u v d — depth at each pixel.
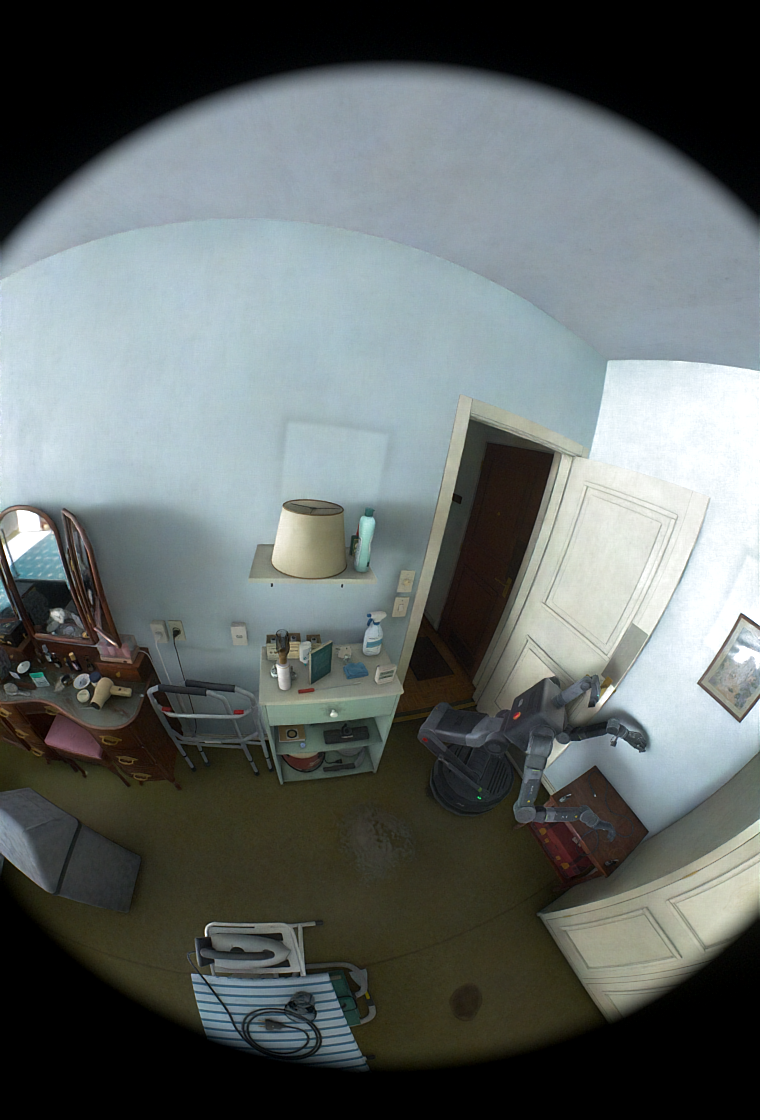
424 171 0.301
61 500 0.699
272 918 0.639
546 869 0.973
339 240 0.639
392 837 1.209
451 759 1.373
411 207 0.474
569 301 0.799
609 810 0.933
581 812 0.811
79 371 0.525
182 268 0.509
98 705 0.760
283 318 0.754
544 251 0.544
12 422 0.429
